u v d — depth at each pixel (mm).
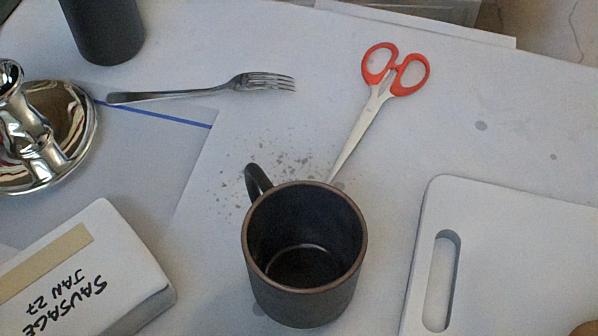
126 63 587
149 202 493
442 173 512
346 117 547
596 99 563
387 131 538
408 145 529
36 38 610
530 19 1874
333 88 567
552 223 465
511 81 575
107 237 421
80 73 579
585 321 416
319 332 430
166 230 478
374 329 431
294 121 544
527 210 472
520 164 517
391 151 525
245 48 598
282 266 451
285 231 442
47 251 413
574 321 416
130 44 569
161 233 476
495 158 521
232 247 470
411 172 512
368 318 436
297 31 613
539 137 535
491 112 552
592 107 557
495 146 529
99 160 517
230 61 588
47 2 644
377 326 433
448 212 471
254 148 526
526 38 1820
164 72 579
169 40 606
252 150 525
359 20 623
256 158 520
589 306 423
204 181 506
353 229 398
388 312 439
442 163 518
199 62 587
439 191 482
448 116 548
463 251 451
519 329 414
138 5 638
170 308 440
